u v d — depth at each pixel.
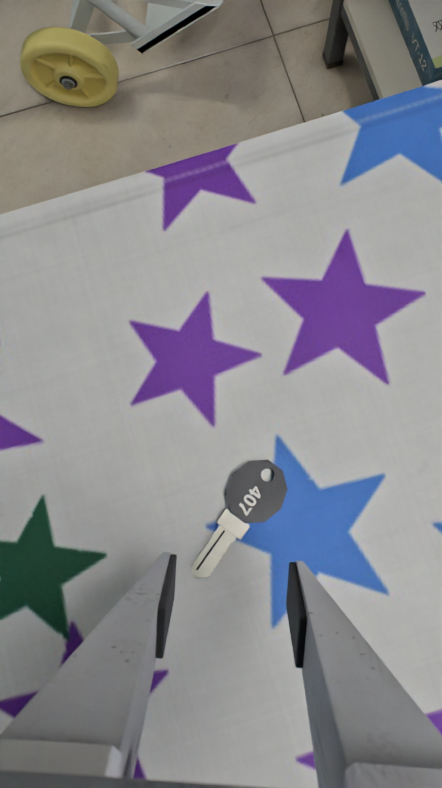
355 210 0.255
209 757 0.222
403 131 0.260
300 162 0.259
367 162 0.258
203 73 1.207
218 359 0.246
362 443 0.239
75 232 0.257
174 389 0.244
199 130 1.187
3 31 1.235
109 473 0.240
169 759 0.222
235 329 0.248
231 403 0.243
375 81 1.013
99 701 0.122
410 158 0.258
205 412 0.243
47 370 0.247
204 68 1.209
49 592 0.233
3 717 0.226
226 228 0.255
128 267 0.254
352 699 0.127
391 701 0.128
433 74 0.962
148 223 0.257
